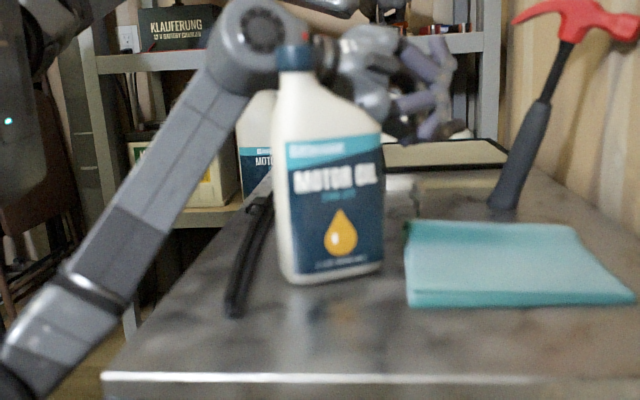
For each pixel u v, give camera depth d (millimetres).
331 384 373
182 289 532
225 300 468
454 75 1506
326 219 507
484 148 976
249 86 552
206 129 563
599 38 705
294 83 485
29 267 1536
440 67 596
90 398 1416
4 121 647
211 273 568
